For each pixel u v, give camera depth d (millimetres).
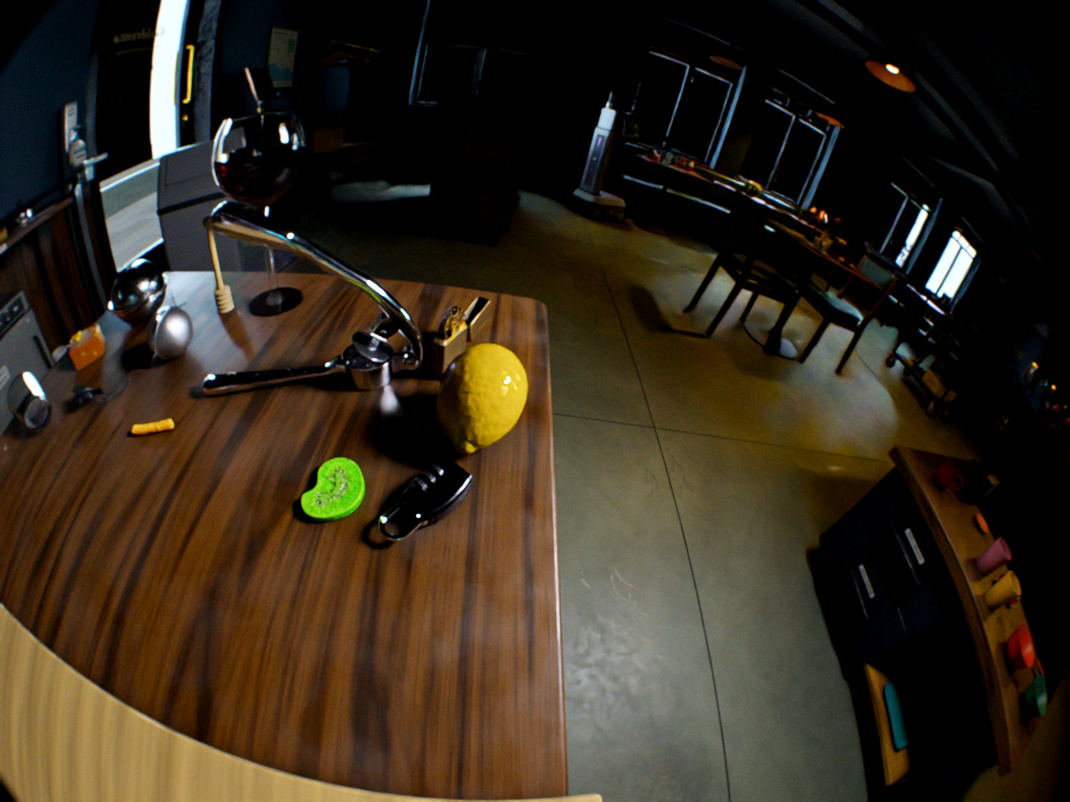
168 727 92
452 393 243
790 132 3511
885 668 760
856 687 808
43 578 97
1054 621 383
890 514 838
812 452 1642
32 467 135
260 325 324
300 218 2484
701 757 684
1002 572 553
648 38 2804
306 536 199
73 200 489
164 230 974
